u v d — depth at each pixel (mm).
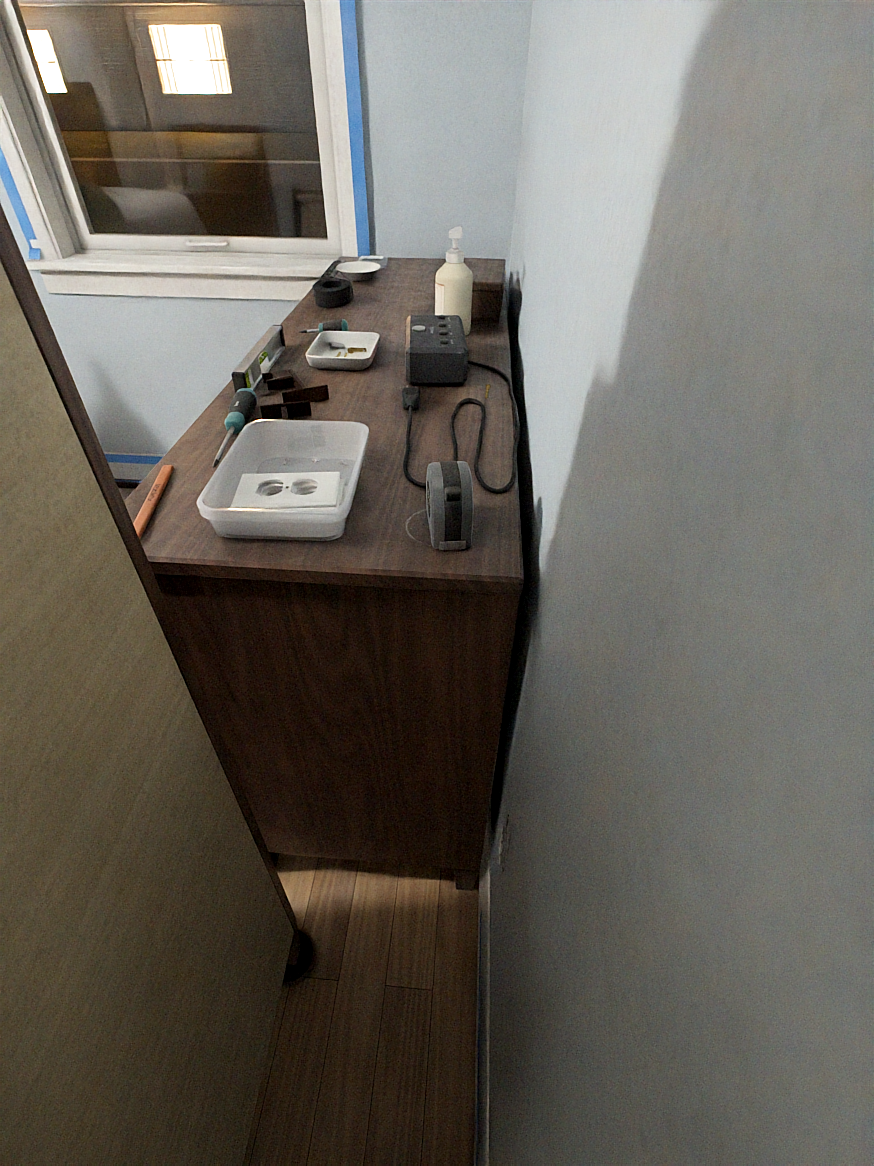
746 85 176
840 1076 110
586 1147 286
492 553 590
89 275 1771
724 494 175
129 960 449
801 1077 122
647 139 284
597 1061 276
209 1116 626
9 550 309
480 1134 791
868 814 107
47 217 1688
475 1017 965
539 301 762
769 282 155
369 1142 851
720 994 159
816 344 132
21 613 320
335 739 794
